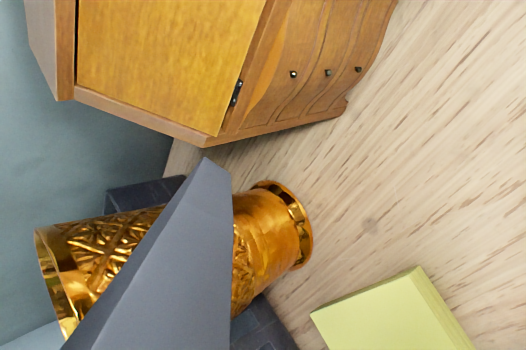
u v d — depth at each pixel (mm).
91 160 261
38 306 395
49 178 249
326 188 179
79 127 230
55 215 286
